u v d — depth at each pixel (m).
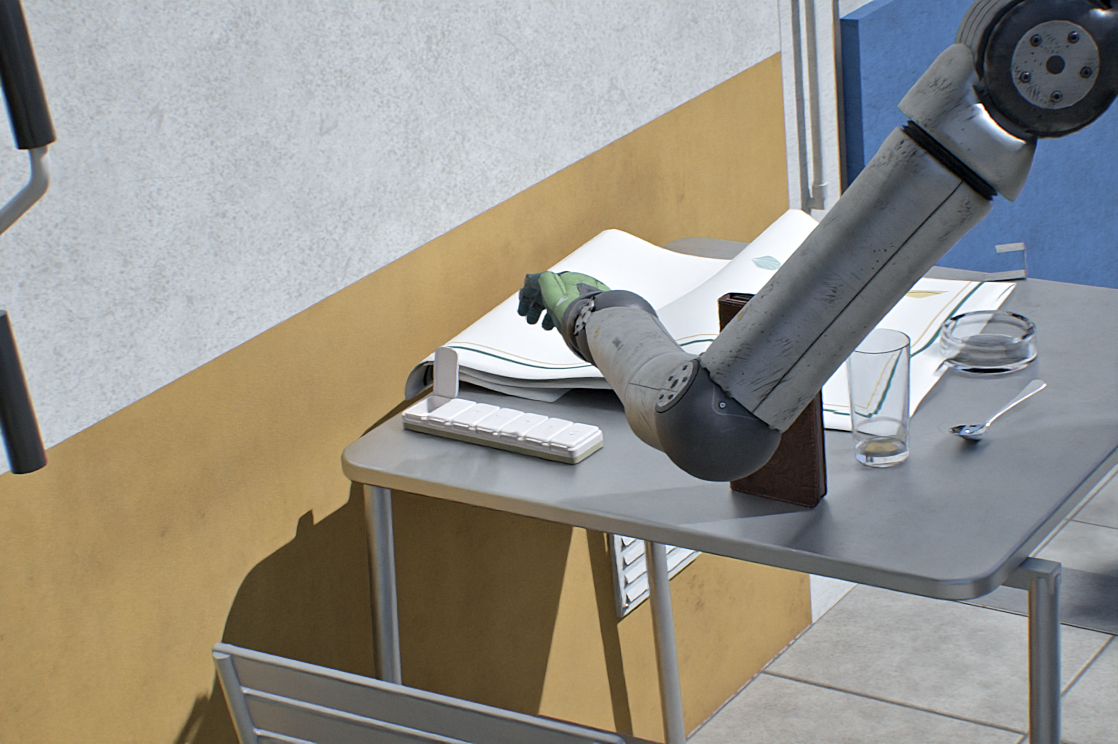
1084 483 2.329
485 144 2.822
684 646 3.365
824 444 2.315
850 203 1.826
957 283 2.808
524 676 3.046
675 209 3.184
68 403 2.330
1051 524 2.273
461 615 2.915
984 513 2.279
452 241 2.795
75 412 2.339
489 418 2.524
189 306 2.449
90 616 2.395
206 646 2.543
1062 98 1.773
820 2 3.423
